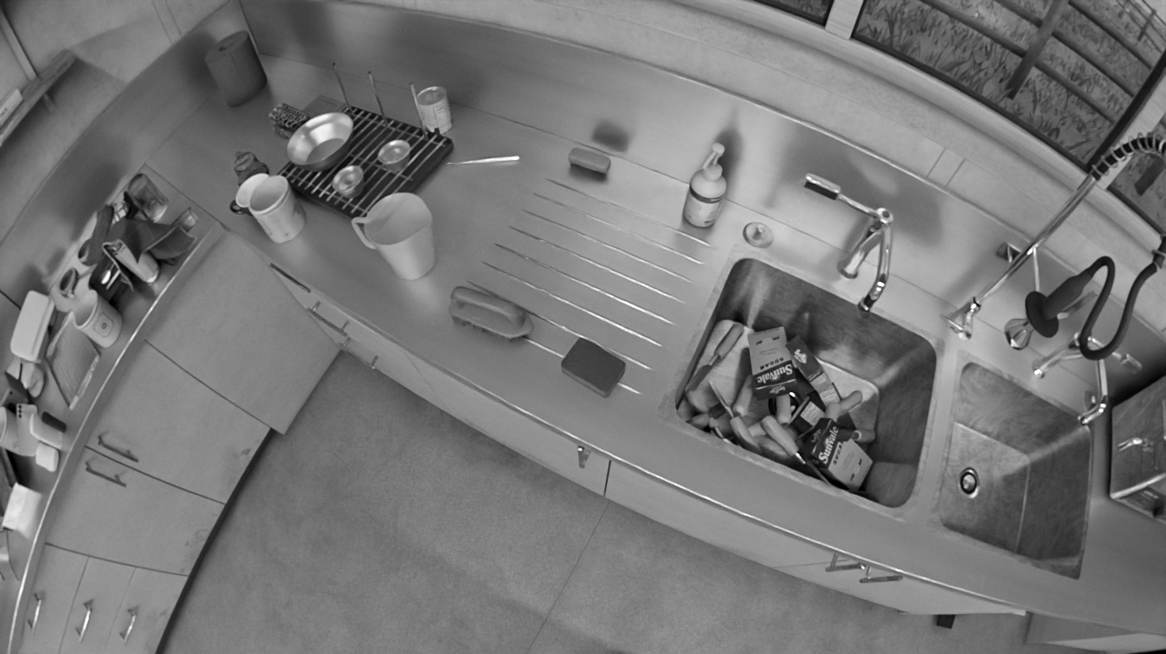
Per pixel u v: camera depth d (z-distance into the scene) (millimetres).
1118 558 641
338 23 1157
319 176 1099
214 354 1194
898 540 731
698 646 1354
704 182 967
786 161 940
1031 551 839
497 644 1331
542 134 1185
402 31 1096
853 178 888
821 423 995
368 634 1296
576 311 944
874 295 743
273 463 1567
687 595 1446
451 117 1173
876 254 1003
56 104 724
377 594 1376
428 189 1085
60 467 637
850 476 971
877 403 1118
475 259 994
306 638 1247
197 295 1073
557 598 1428
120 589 849
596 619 1397
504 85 1118
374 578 1404
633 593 1447
